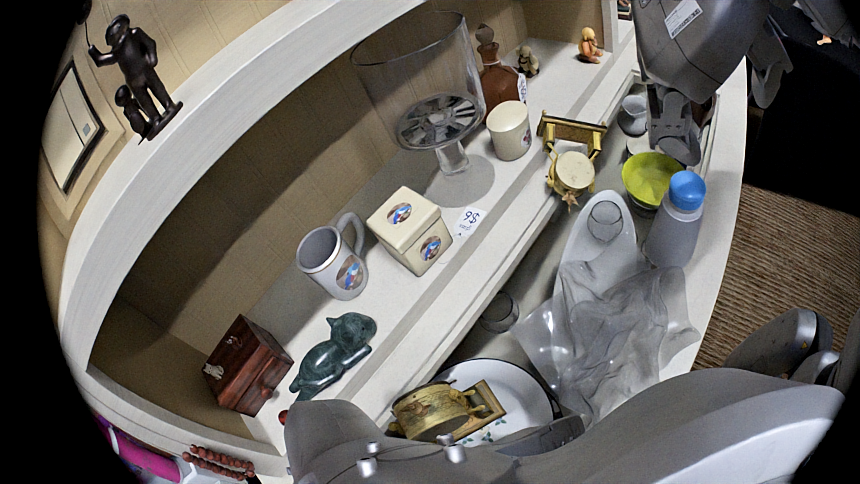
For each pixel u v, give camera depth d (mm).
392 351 359
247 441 236
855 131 577
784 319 310
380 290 382
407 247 341
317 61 190
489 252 415
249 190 366
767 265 923
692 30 116
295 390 308
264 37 193
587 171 411
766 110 862
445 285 397
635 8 163
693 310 295
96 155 182
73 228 167
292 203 422
